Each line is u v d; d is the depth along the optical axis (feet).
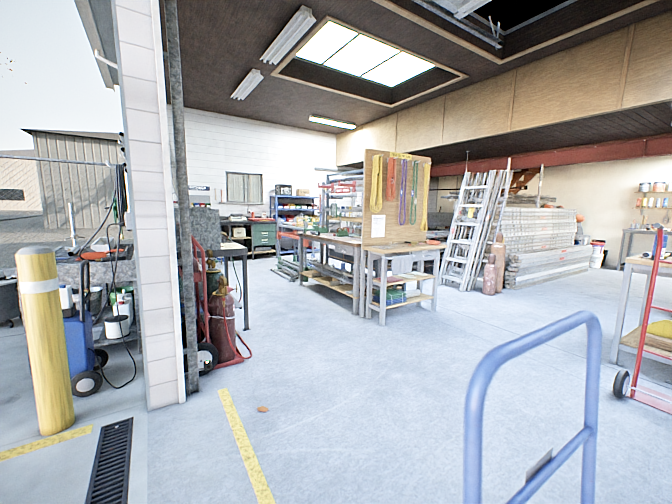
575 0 11.014
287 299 13.171
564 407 6.332
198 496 4.259
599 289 15.941
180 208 5.979
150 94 5.276
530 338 2.094
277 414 5.924
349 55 15.377
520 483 4.561
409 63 16.112
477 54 12.872
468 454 1.801
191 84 16.676
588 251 20.271
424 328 10.284
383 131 21.962
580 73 12.046
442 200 35.452
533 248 17.946
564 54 12.452
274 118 22.760
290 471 4.671
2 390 6.583
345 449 5.107
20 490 4.338
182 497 4.243
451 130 17.142
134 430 5.465
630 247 21.879
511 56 12.957
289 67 15.356
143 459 4.856
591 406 2.892
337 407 6.160
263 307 12.084
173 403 6.183
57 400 5.325
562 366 7.986
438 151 20.164
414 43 12.085
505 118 14.580
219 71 14.967
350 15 10.406
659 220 20.661
